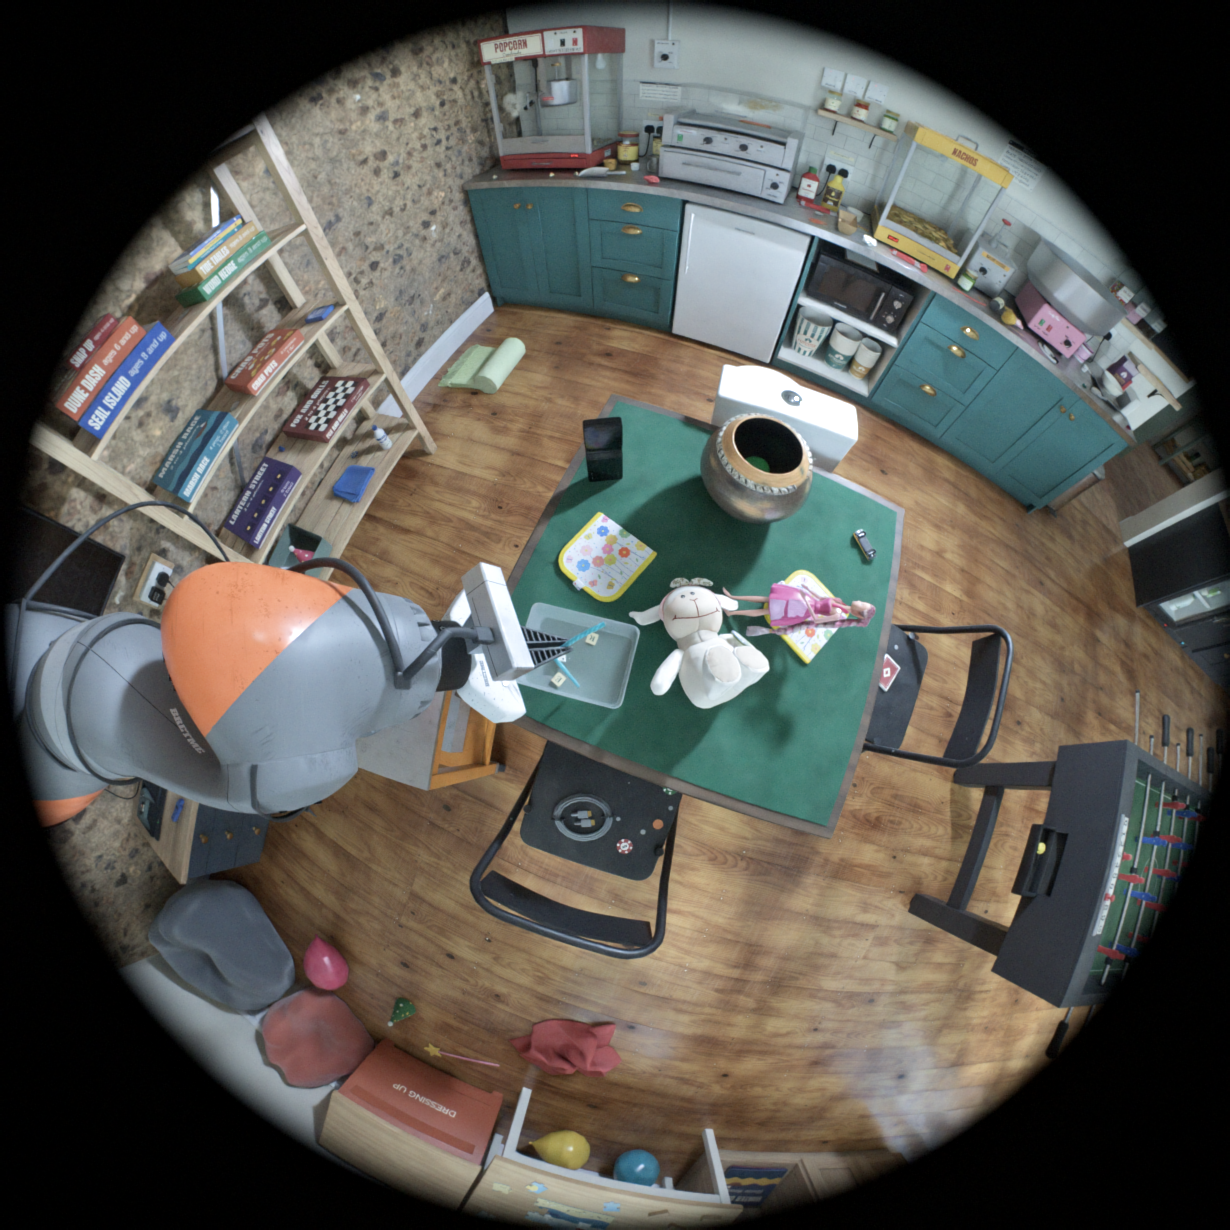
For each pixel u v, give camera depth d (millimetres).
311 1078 731
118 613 168
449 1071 1015
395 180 970
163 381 646
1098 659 1521
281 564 1430
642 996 1183
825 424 885
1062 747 813
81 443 411
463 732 1240
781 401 898
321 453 1171
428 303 1659
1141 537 1601
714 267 1498
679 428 952
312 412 1172
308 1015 915
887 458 1828
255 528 1025
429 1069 972
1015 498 1806
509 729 1479
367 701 239
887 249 1075
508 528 1695
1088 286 625
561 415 1860
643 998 1180
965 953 1132
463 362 1963
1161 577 1394
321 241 685
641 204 1266
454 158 1115
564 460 1786
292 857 1288
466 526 1699
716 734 764
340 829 1345
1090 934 423
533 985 1192
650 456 928
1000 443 1528
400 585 1629
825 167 1066
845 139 897
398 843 1344
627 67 845
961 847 1302
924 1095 861
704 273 1550
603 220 1401
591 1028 1112
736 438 864
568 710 777
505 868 1335
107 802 689
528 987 1188
